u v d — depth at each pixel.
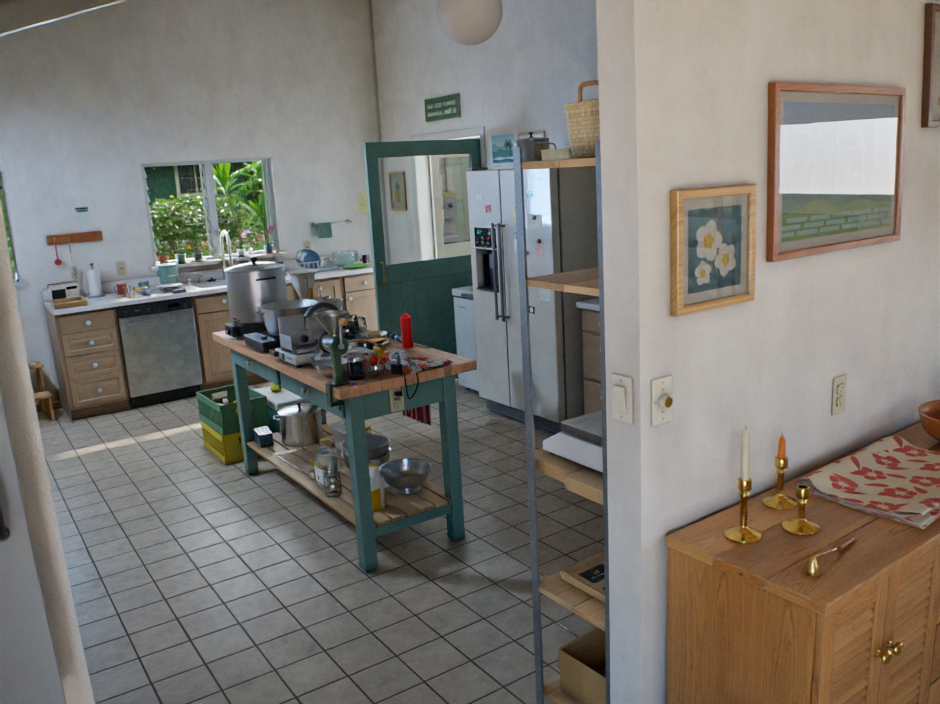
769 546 1.897
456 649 3.015
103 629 3.259
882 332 2.481
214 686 2.852
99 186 6.668
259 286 4.478
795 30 2.019
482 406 6.113
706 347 1.995
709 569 1.899
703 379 2.007
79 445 5.695
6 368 1.124
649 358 1.882
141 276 6.975
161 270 6.831
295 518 4.273
